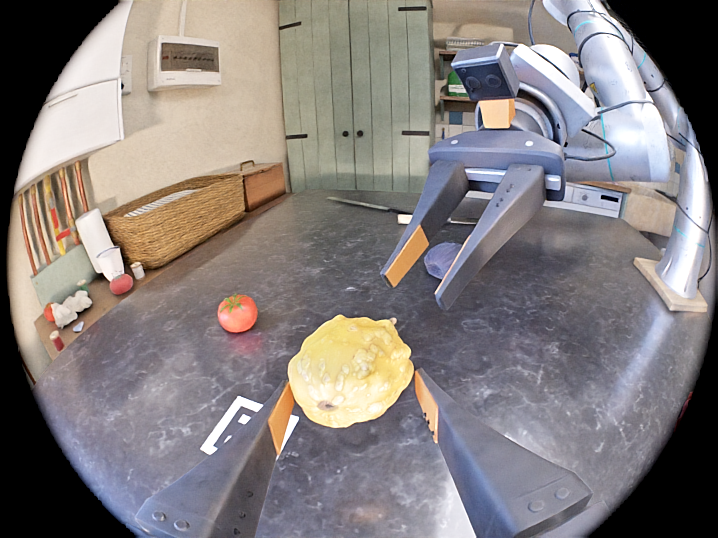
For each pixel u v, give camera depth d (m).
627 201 1.253
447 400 0.116
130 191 0.807
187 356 0.336
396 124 1.528
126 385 0.275
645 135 0.189
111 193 0.727
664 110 0.286
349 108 1.553
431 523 0.162
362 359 0.132
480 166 0.222
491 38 1.550
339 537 0.155
